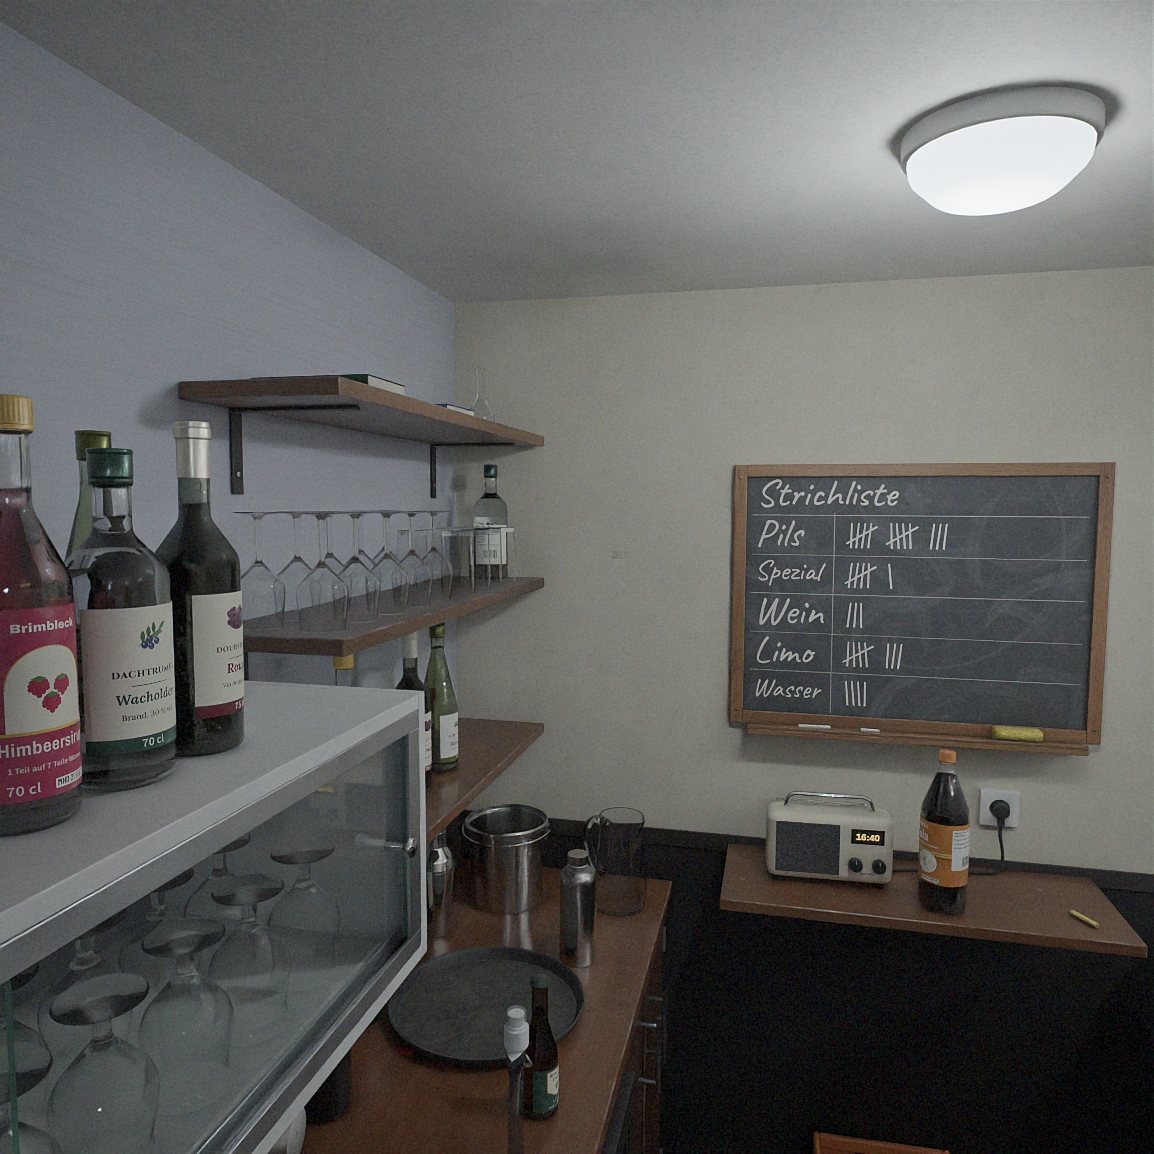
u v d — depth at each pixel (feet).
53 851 1.811
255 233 4.254
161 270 3.617
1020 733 5.906
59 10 2.789
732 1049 6.782
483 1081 4.373
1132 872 5.991
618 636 6.743
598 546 6.726
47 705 1.907
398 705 3.149
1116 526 5.858
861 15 2.798
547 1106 4.087
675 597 6.613
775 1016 6.680
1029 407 5.929
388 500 5.772
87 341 3.240
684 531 6.558
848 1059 6.571
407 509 6.071
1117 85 3.256
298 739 2.678
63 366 3.135
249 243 4.208
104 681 2.142
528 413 6.777
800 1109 6.690
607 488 6.673
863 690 6.298
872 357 6.144
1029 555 5.965
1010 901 5.685
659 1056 5.592
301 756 2.509
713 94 3.341
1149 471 5.786
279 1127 2.438
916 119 3.549
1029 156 3.379
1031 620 5.994
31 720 1.883
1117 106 3.427
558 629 6.855
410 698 3.254
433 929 5.802
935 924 5.393
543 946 5.710
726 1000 6.761
